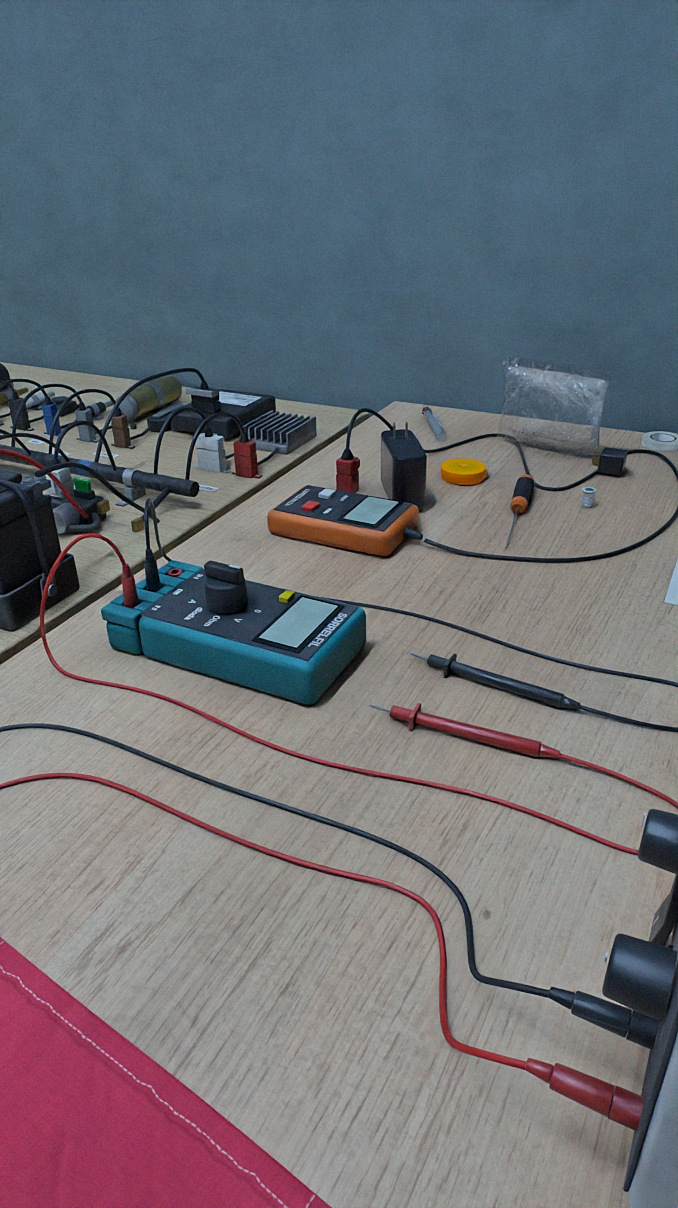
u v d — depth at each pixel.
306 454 1.073
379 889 0.437
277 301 1.221
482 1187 0.314
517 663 0.614
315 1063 0.357
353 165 1.082
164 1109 0.340
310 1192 0.313
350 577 0.733
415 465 0.819
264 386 1.298
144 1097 0.345
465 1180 0.317
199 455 1.013
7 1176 0.320
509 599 0.695
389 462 0.841
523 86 0.954
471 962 0.389
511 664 0.613
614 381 1.056
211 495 0.952
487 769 0.515
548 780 0.505
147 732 0.553
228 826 0.478
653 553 0.761
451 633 0.651
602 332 1.036
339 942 0.409
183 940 0.412
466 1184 0.315
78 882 0.445
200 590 0.643
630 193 0.954
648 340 1.016
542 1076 0.315
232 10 1.062
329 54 1.033
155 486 0.917
